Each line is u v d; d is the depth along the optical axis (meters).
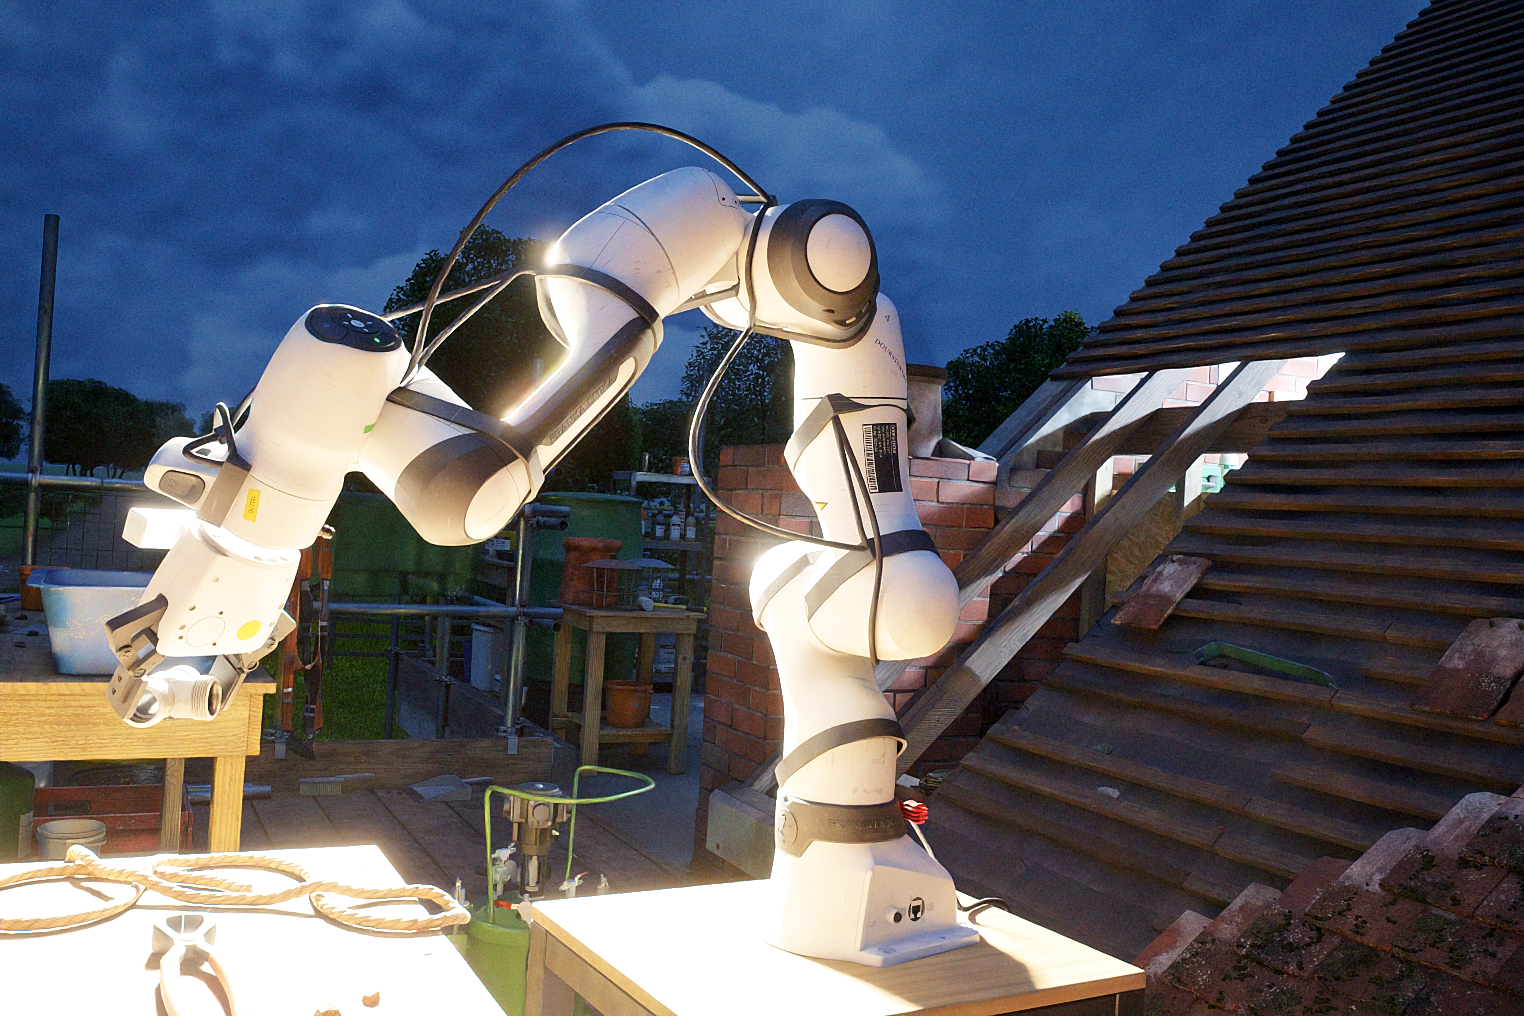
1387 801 2.381
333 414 0.975
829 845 1.265
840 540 1.250
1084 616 4.797
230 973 1.003
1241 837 2.556
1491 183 4.106
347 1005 0.999
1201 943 2.314
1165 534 4.566
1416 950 2.032
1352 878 2.235
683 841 4.808
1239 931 2.297
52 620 2.168
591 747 5.829
